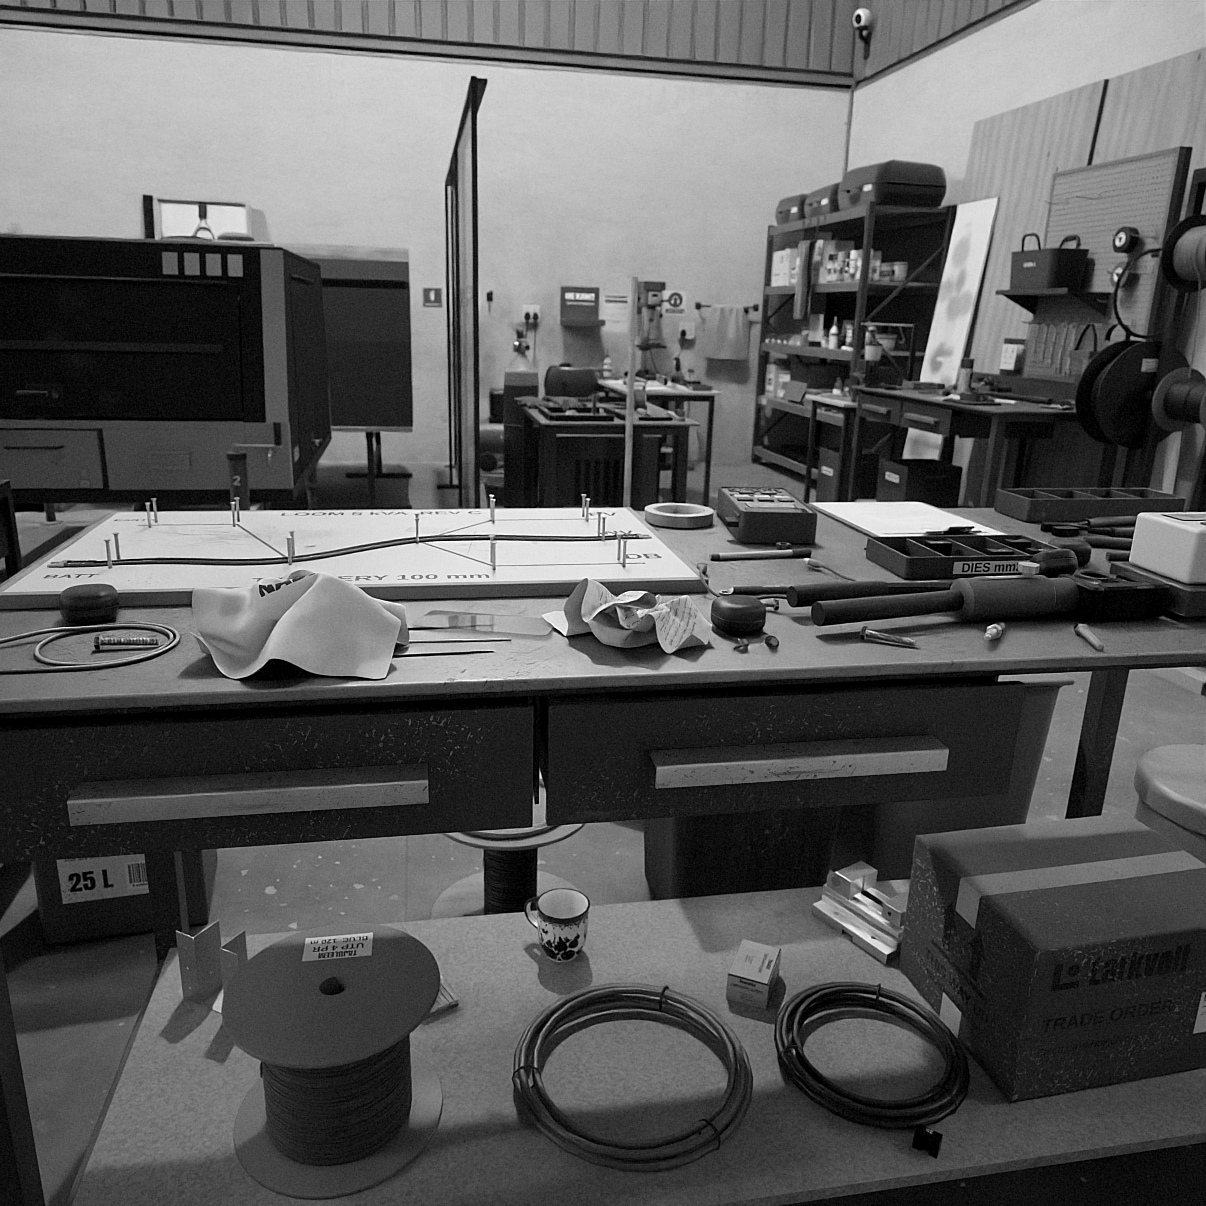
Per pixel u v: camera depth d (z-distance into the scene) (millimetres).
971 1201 1396
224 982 1445
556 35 7276
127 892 1894
